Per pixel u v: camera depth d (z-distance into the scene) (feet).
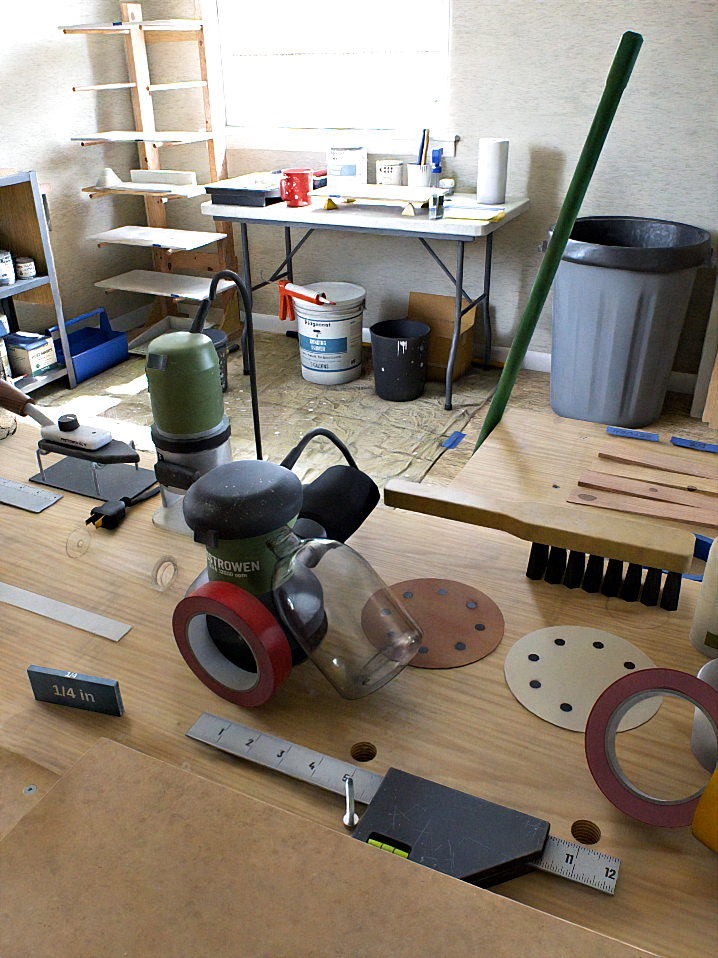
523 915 1.394
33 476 3.119
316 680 2.107
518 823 1.630
